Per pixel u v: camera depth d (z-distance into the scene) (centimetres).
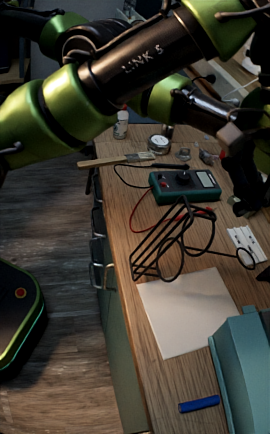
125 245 62.2
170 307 54.0
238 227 69.8
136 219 67.3
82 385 117.8
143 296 54.9
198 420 40.1
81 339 132.6
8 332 104.3
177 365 46.8
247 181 33.6
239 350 40.6
